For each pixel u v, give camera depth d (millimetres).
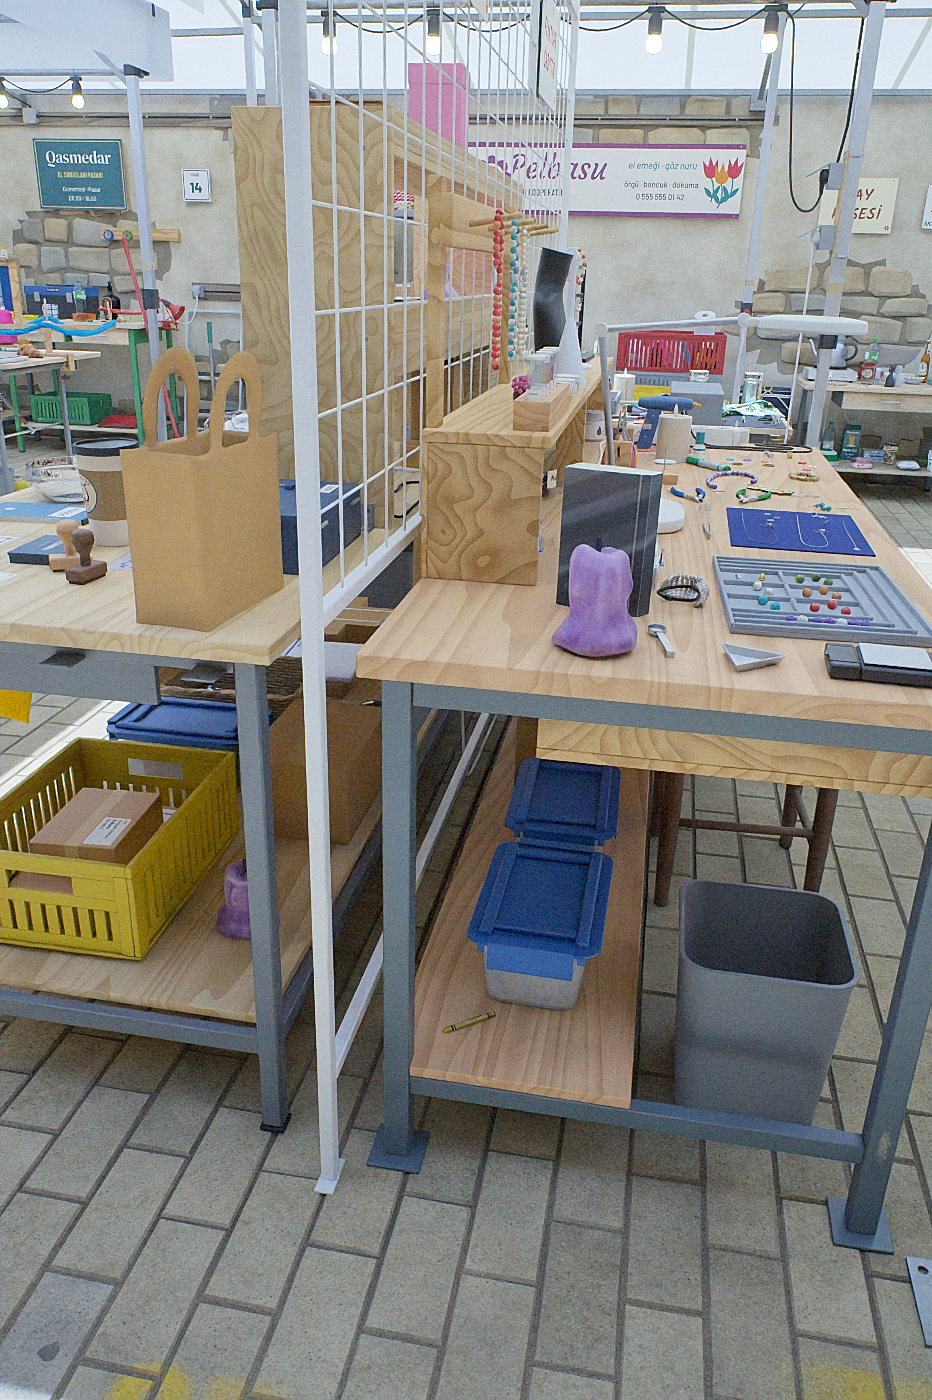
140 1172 1418
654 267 6174
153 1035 1470
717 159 5881
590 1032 1464
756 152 5864
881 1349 1216
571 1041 1446
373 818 1987
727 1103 1501
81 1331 1205
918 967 1190
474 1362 1183
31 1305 1234
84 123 6441
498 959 1448
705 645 1207
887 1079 1254
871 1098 1297
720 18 4753
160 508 1171
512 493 1373
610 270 6218
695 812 2414
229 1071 1600
